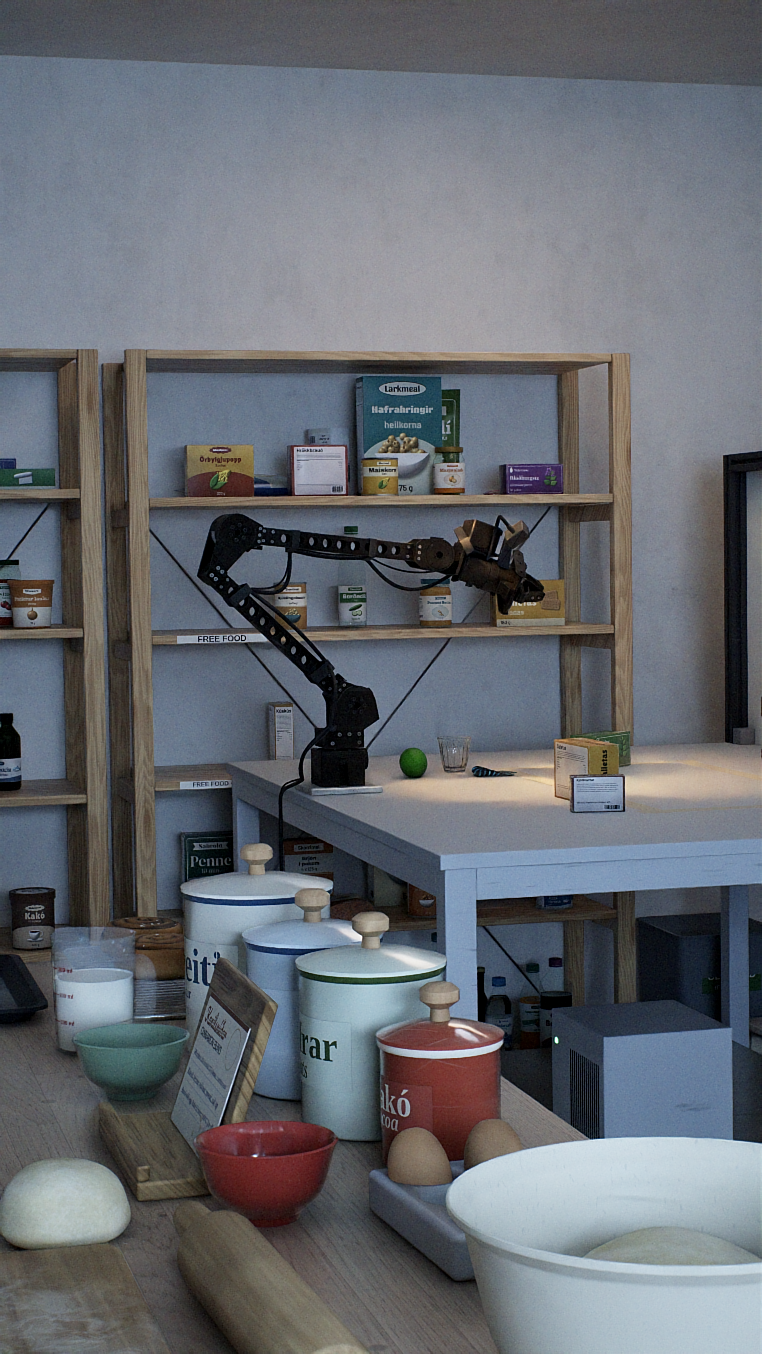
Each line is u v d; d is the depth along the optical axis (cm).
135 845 495.2
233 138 532.2
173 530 533.0
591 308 557.0
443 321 547.5
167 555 532.9
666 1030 397.9
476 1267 117.8
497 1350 129.9
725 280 565.7
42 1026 221.1
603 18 490.6
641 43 515.5
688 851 345.1
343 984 175.5
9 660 524.6
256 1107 187.6
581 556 559.4
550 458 556.1
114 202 525.8
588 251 556.1
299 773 422.9
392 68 538.3
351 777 422.5
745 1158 130.0
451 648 551.9
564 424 551.8
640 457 562.2
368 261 542.0
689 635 567.8
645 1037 395.0
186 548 534.0
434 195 545.4
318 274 539.0
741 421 568.6
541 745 559.1
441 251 546.5
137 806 494.1
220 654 537.3
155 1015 217.0
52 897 495.4
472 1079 165.7
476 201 548.2
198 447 497.4
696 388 565.1
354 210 540.5
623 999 525.5
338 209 539.5
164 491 532.0
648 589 564.4
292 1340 118.2
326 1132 158.1
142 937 237.2
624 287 559.0
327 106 537.6
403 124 542.6
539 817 379.5
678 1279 108.5
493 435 552.1
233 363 506.5
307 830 420.8
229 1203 153.2
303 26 493.8
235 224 533.3
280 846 421.6
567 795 404.2
